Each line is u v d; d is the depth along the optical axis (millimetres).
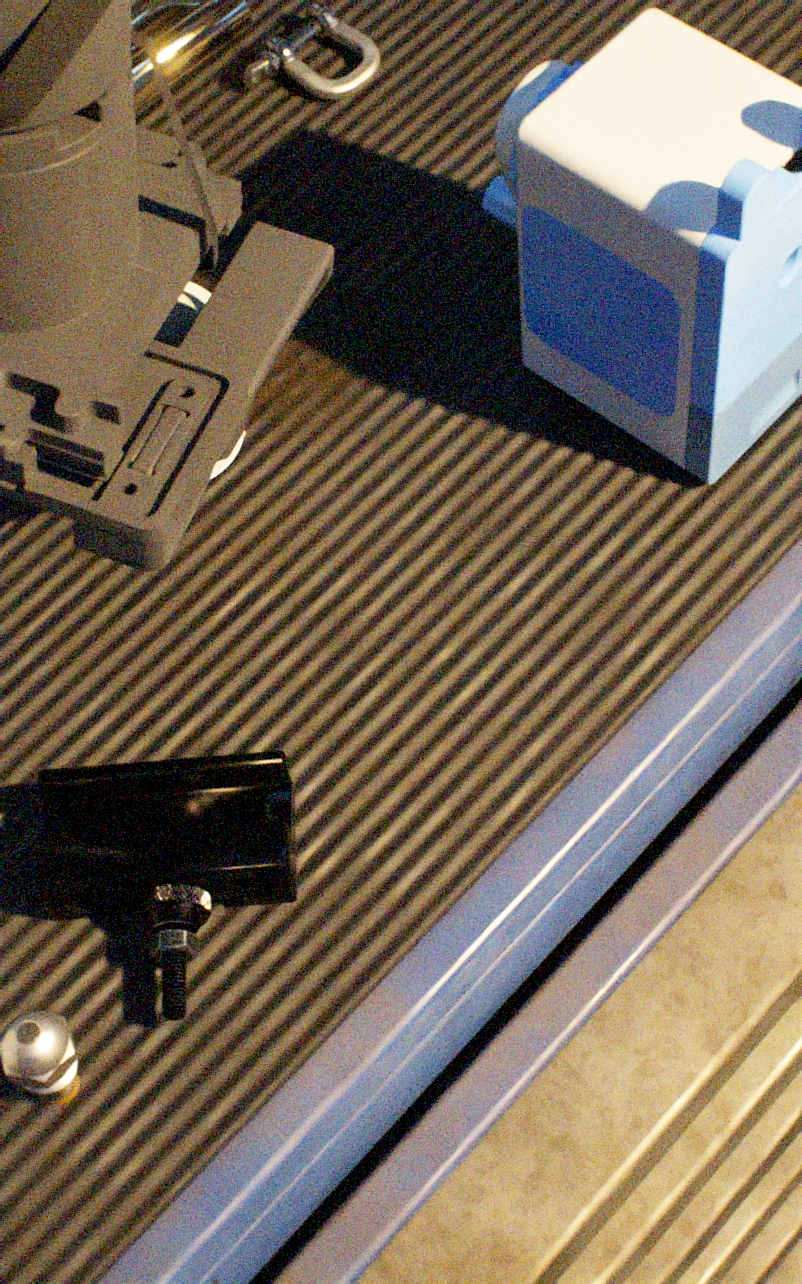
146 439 485
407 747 571
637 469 613
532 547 601
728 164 538
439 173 675
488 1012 582
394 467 618
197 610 597
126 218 476
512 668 582
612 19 705
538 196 563
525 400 627
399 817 561
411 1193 567
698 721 580
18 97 422
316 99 694
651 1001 594
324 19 698
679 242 534
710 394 571
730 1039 587
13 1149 522
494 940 551
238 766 547
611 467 613
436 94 692
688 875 609
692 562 595
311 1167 541
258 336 513
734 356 563
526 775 565
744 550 596
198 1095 526
